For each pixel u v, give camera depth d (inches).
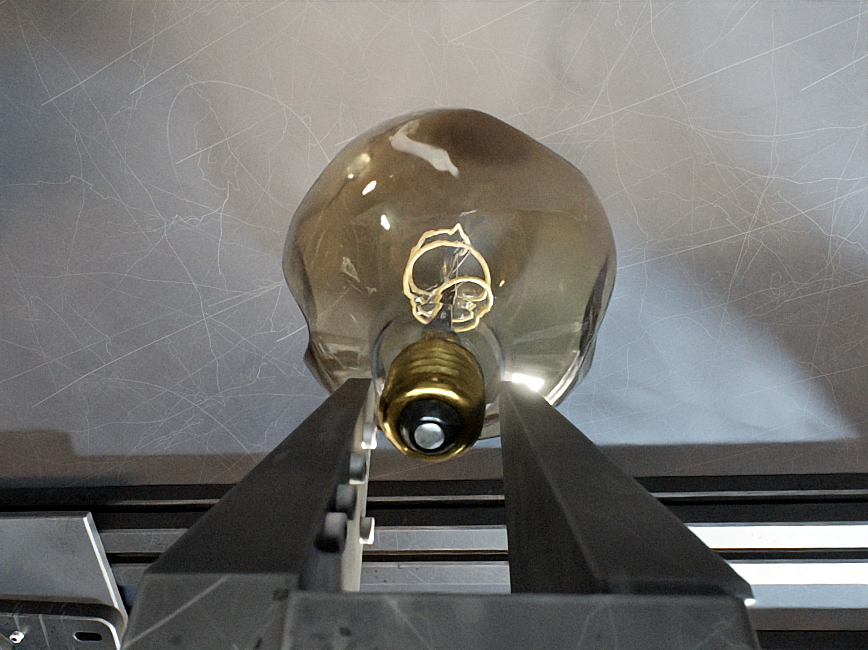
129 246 12.06
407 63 10.44
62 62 10.78
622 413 12.84
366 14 10.19
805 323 11.82
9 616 13.20
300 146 11.10
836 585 14.27
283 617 2.75
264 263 12.02
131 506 13.82
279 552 3.05
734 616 2.63
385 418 5.64
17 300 12.68
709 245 11.34
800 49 9.99
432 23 10.18
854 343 11.91
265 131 11.03
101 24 10.50
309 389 13.08
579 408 12.86
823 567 12.11
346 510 3.99
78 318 12.76
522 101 10.57
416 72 10.49
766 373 12.28
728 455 13.08
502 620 2.60
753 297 11.68
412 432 5.45
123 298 12.51
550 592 3.87
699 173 10.85
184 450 13.92
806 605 14.56
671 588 2.87
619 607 2.64
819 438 12.78
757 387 12.41
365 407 5.84
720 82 10.26
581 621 2.60
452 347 6.08
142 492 14.08
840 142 10.51
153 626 2.72
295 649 2.51
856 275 11.39
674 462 13.23
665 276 11.62
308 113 10.86
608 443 13.15
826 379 12.25
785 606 14.61
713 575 2.95
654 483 13.14
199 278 12.24
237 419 13.50
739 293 11.66
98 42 10.62
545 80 10.41
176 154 11.29
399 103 10.70
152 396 13.40
